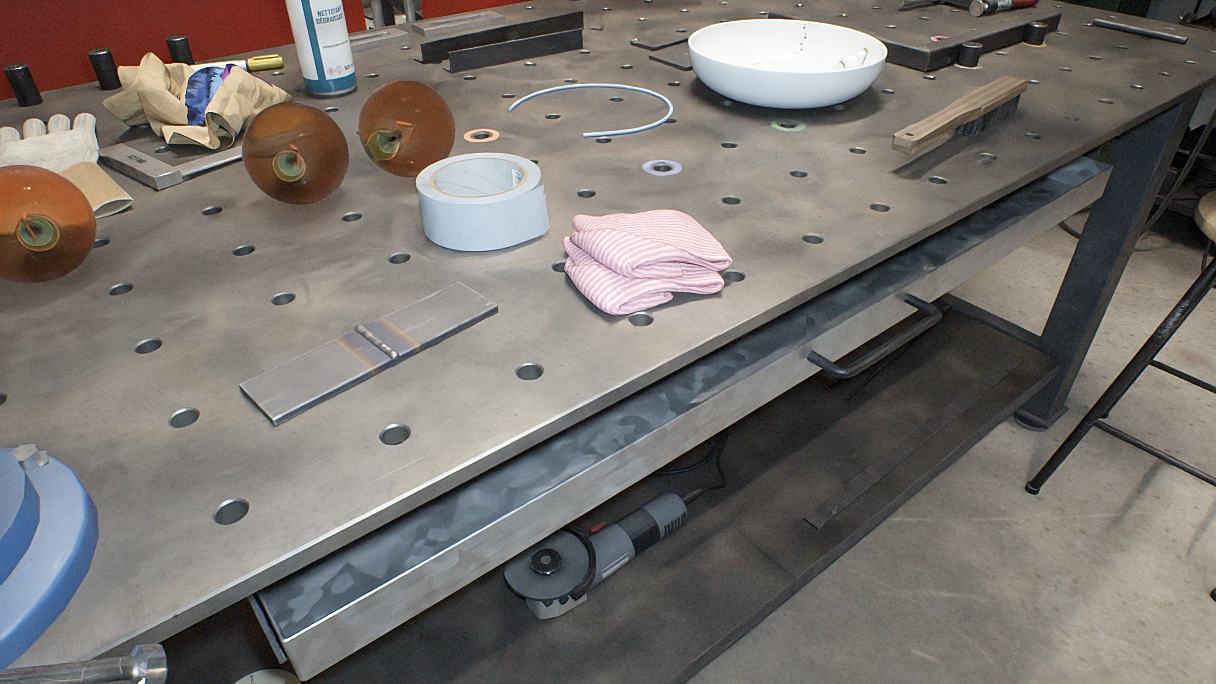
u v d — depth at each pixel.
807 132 0.877
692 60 0.951
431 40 1.208
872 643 1.281
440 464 0.448
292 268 0.631
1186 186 2.446
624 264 0.559
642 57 1.124
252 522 0.412
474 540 0.598
